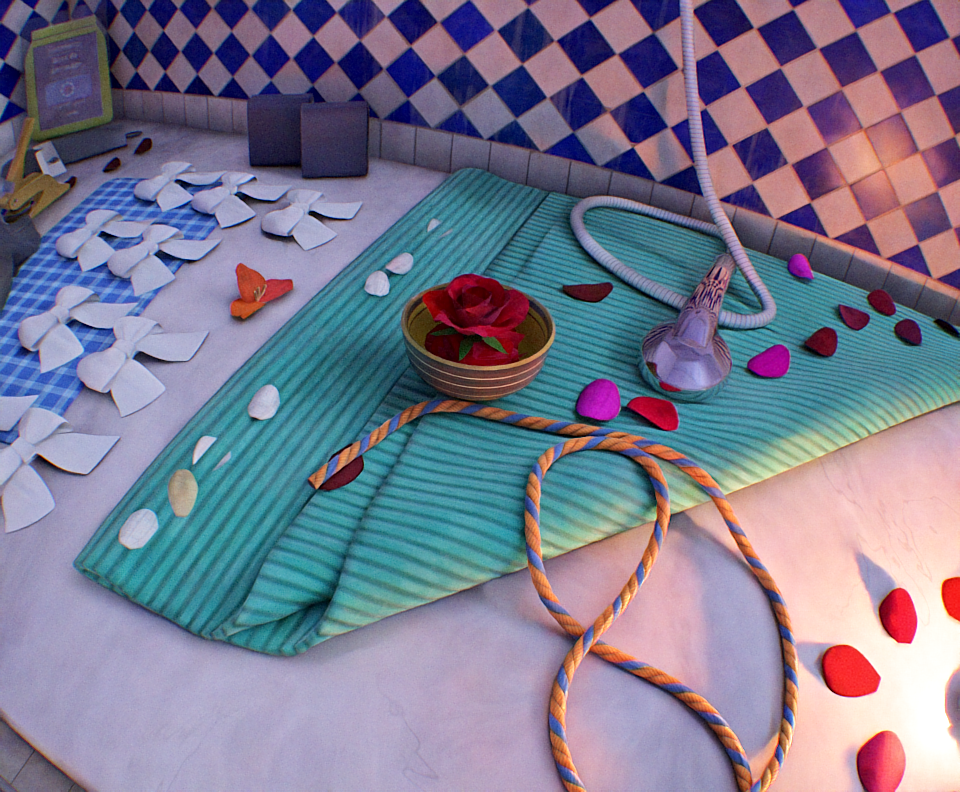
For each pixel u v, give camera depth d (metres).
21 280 0.638
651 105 0.734
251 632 0.379
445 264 0.683
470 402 0.505
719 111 0.707
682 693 0.370
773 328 0.630
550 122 0.792
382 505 0.431
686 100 0.651
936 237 0.675
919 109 0.602
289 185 0.816
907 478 0.527
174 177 0.795
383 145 0.893
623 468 0.461
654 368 0.537
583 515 0.435
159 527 0.413
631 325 0.609
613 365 0.564
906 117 0.615
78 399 0.517
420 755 0.340
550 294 0.634
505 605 0.420
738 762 0.335
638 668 0.382
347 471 0.459
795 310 0.660
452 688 0.374
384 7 0.770
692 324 0.536
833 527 0.482
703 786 0.331
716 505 0.462
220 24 0.858
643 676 0.382
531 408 0.517
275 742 0.335
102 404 0.516
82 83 0.930
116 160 0.869
